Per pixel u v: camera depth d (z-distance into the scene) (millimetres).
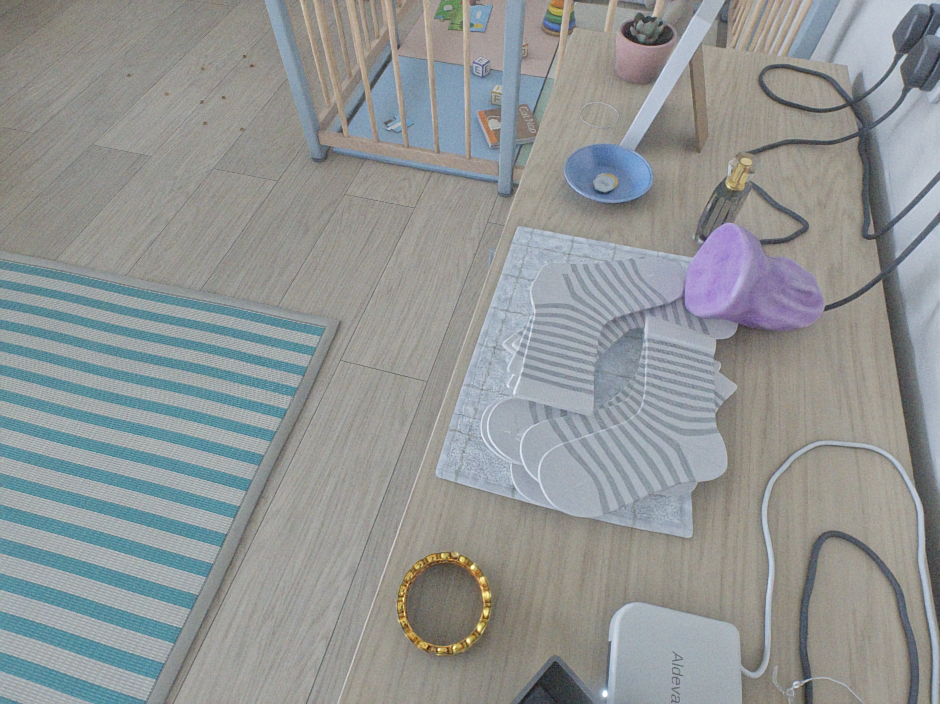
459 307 1218
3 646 854
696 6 1915
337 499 984
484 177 1439
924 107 646
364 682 402
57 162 1495
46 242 1332
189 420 1065
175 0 1986
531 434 454
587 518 466
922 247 587
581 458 441
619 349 555
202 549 933
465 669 406
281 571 917
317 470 1013
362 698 396
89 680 829
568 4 1012
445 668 406
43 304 1222
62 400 1090
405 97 1634
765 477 485
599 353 520
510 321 574
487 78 1687
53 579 907
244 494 984
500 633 419
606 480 433
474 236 1337
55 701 814
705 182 697
